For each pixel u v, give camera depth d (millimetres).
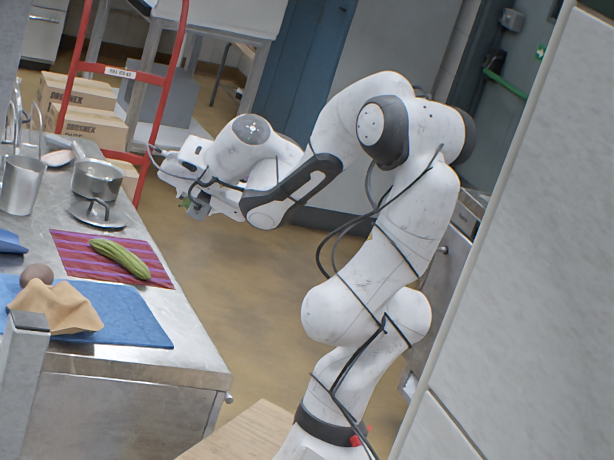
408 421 650
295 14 6165
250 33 5725
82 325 2399
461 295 615
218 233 5761
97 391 2401
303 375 4692
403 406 4683
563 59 549
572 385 528
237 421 2482
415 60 5796
